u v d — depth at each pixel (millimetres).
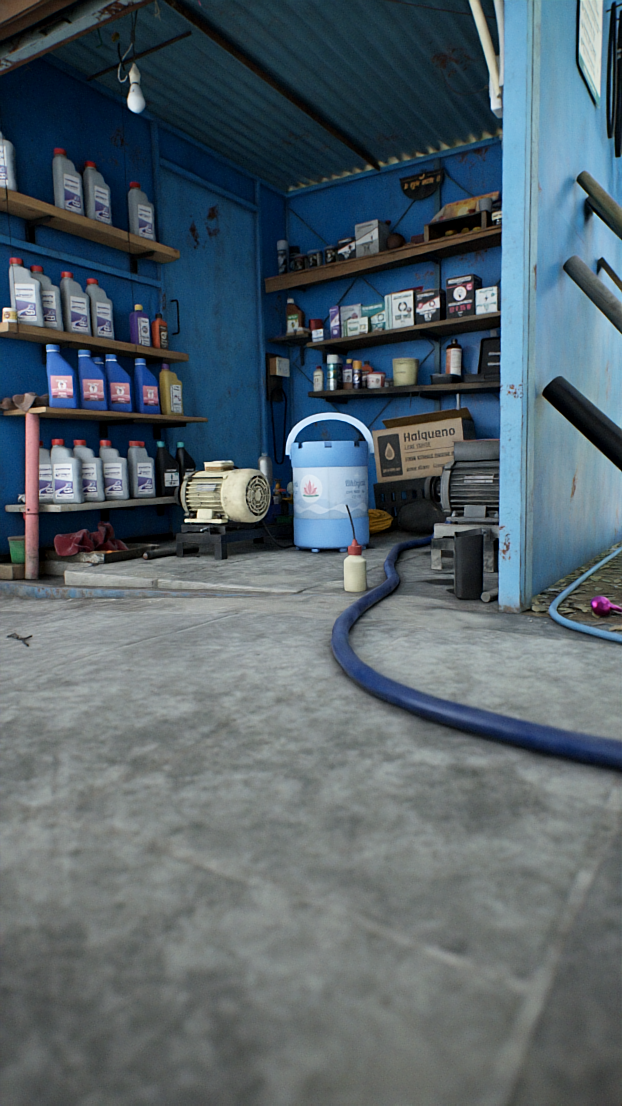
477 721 896
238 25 2752
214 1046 431
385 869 614
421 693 978
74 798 761
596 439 1691
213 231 3811
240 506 2658
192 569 2463
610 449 1676
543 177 1706
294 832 679
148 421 3286
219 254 3861
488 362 3761
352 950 513
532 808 715
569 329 2010
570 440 2084
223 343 3922
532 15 1500
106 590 2326
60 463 2755
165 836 677
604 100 2281
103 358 3196
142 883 601
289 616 1653
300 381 4440
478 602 1770
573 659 1244
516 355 1561
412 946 519
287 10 2664
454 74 3108
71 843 669
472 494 2283
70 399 2731
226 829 688
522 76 1489
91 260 3116
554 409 1902
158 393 3162
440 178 3803
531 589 1696
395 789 764
